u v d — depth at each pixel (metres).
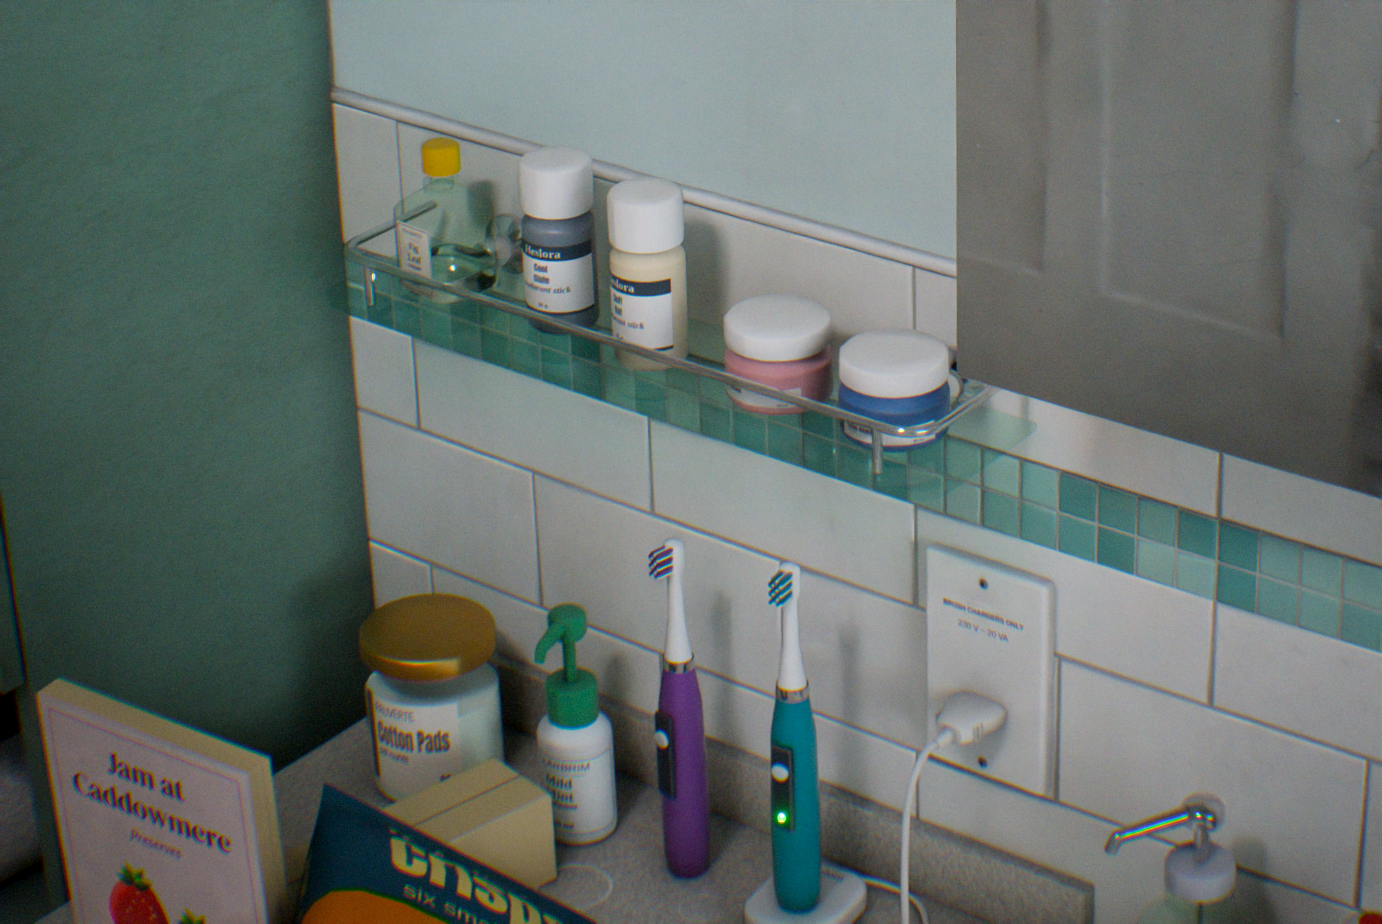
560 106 1.901
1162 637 1.725
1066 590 1.757
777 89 1.791
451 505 2.060
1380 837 1.671
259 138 1.963
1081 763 1.788
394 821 1.787
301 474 2.052
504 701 2.066
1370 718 1.653
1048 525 1.751
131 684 1.950
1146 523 1.708
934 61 1.716
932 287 1.753
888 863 1.890
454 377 2.020
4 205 1.793
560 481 1.990
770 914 1.833
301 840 1.942
